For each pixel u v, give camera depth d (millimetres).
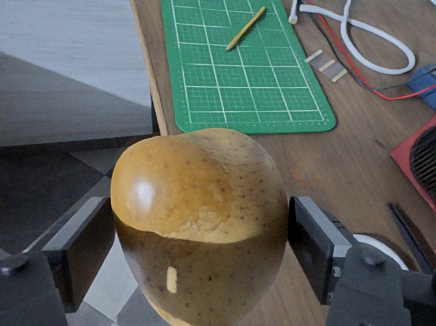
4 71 960
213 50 464
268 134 390
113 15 889
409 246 328
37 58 947
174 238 92
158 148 96
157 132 1271
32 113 1120
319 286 91
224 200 94
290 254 300
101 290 1059
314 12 587
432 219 356
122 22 912
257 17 526
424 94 475
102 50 971
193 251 93
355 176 373
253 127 387
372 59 527
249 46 486
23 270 71
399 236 335
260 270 100
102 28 913
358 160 390
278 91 436
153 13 495
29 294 64
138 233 95
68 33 903
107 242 111
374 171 383
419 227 346
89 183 1277
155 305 103
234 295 96
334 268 82
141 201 92
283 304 273
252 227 97
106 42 952
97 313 1021
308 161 375
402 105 468
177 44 456
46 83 1027
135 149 99
